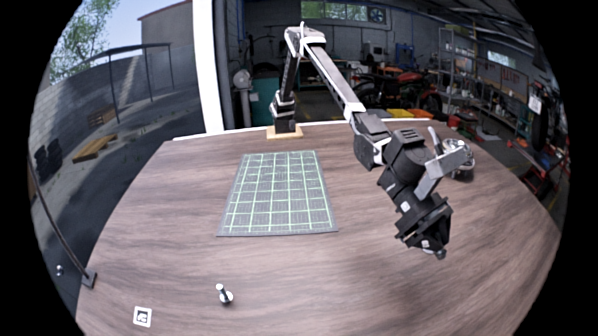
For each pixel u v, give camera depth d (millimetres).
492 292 289
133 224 544
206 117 2246
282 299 381
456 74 3449
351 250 481
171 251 474
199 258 463
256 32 5689
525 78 2918
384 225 541
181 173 802
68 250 263
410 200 342
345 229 540
